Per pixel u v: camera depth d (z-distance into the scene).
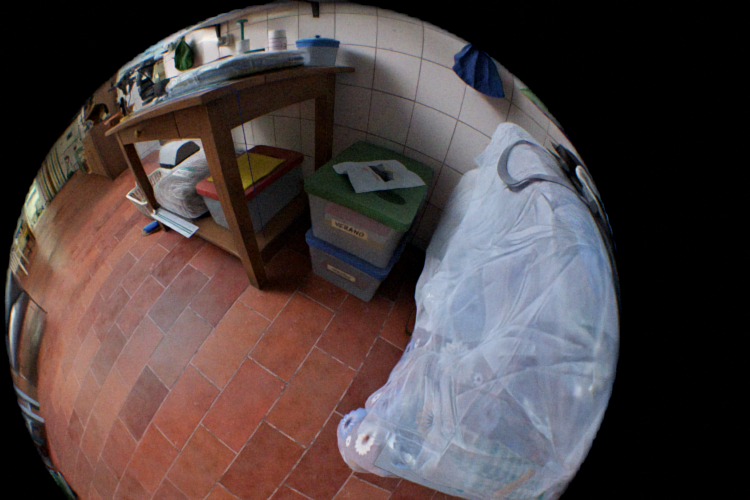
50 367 0.709
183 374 0.782
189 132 0.366
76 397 0.673
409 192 0.565
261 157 0.751
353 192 0.552
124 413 0.688
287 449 0.683
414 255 1.015
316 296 0.920
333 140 0.800
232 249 0.809
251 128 0.919
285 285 0.942
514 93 0.167
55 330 0.828
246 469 0.645
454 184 0.662
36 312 0.886
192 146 1.072
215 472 0.631
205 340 0.843
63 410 0.613
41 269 1.131
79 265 1.057
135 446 0.632
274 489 0.617
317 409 0.743
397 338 0.847
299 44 0.322
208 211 0.910
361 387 0.774
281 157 0.759
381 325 0.870
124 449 0.615
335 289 0.934
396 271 0.974
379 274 0.705
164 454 0.638
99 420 0.649
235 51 0.462
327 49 0.337
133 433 0.656
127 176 1.564
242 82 0.259
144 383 0.755
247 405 0.745
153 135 0.415
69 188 2.222
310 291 0.930
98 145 1.058
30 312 0.885
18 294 0.438
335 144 0.814
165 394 0.743
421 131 0.567
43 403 0.570
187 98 0.230
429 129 0.541
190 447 0.664
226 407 0.739
